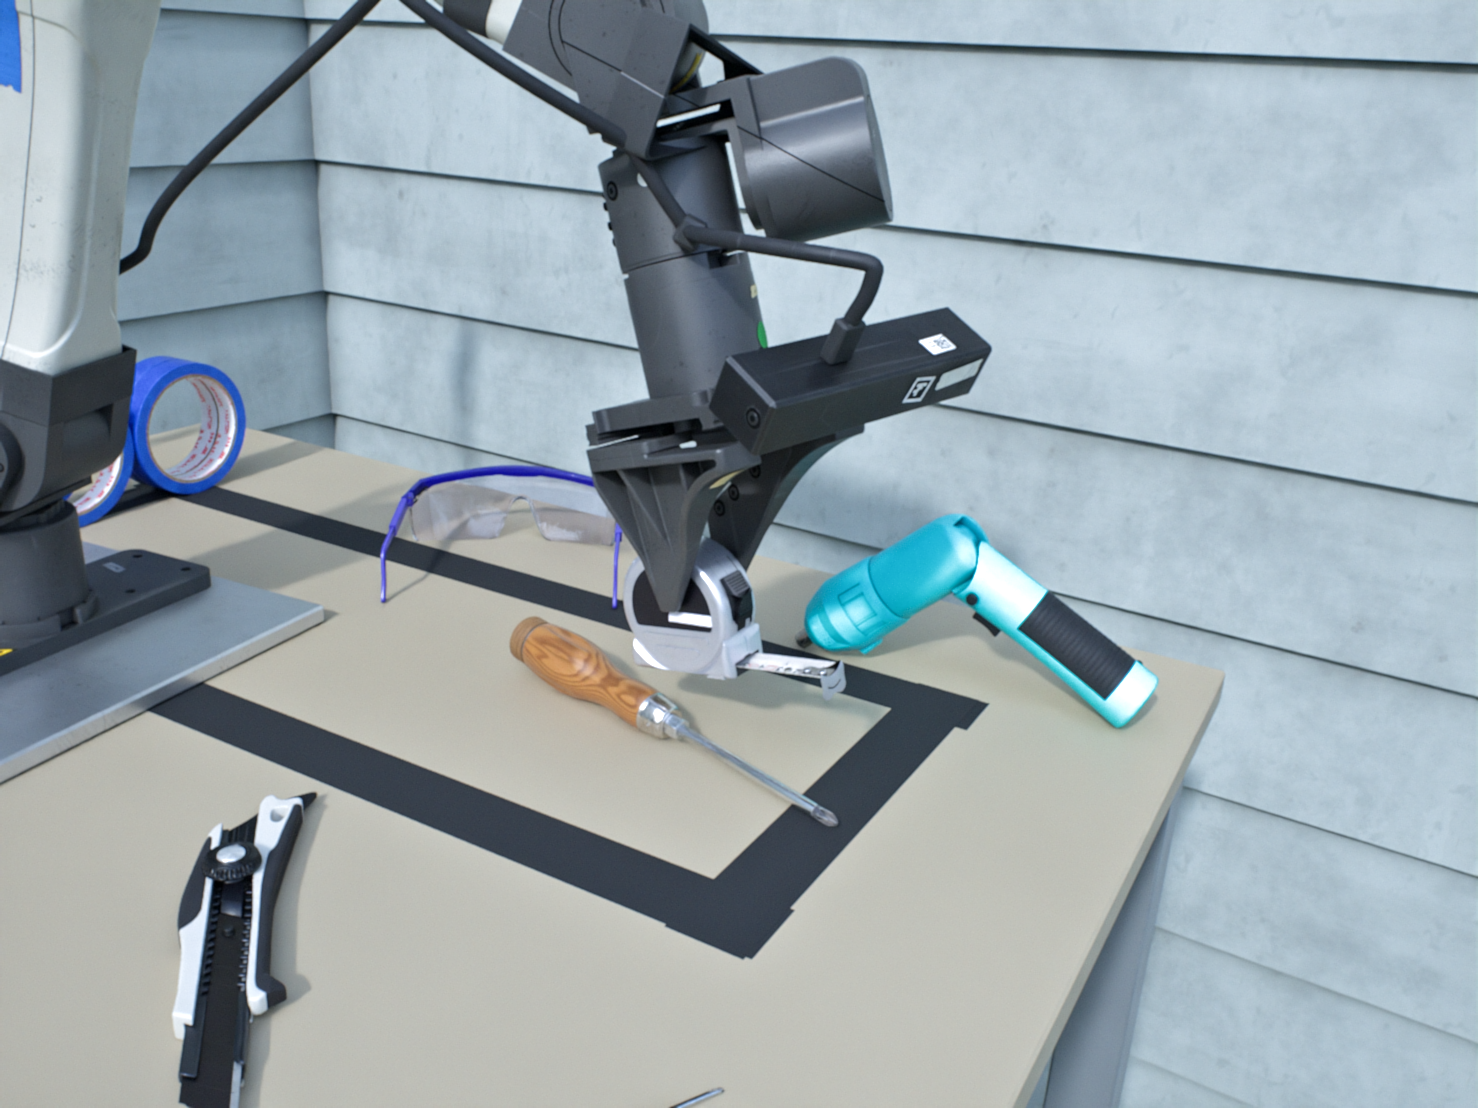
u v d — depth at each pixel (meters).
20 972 0.464
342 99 1.441
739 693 0.695
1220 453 1.041
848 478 1.235
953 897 0.533
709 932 0.503
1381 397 0.970
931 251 1.130
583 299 1.340
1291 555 1.039
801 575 0.860
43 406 0.611
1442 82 0.897
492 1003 0.460
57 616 0.676
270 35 1.407
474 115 1.349
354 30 1.409
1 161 0.582
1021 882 0.545
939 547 0.679
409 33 1.370
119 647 0.687
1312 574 1.034
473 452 1.498
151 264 1.342
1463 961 1.058
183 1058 0.418
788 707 0.683
